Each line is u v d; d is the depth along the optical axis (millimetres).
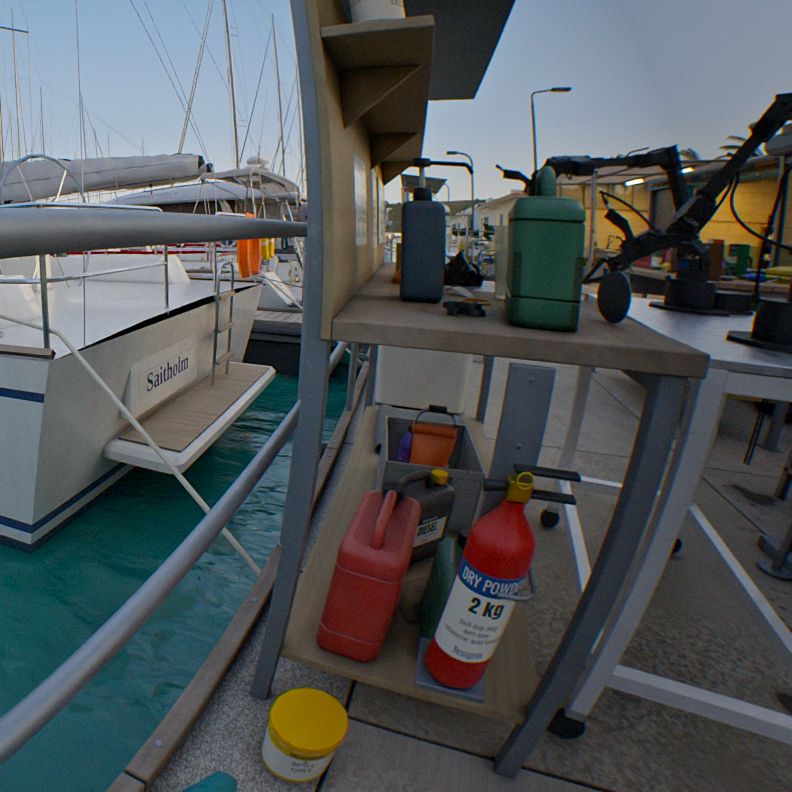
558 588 923
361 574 767
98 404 2454
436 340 601
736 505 907
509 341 527
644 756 441
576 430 1098
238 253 3800
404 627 833
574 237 474
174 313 5176
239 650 1030
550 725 571
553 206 490
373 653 757
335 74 721
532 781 501
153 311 2821
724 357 382
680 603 694
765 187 4379
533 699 527
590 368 1051
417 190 809
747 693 432
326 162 663
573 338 473
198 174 8338
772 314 384
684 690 400
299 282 8300
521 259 542
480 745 613
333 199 672
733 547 764
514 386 521
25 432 2158
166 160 8579
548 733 572
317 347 738
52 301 3416
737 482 1006
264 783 689
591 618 455
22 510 2329
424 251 794
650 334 448
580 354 458
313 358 745
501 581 475
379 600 740
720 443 1273
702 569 751
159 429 2783
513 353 525
